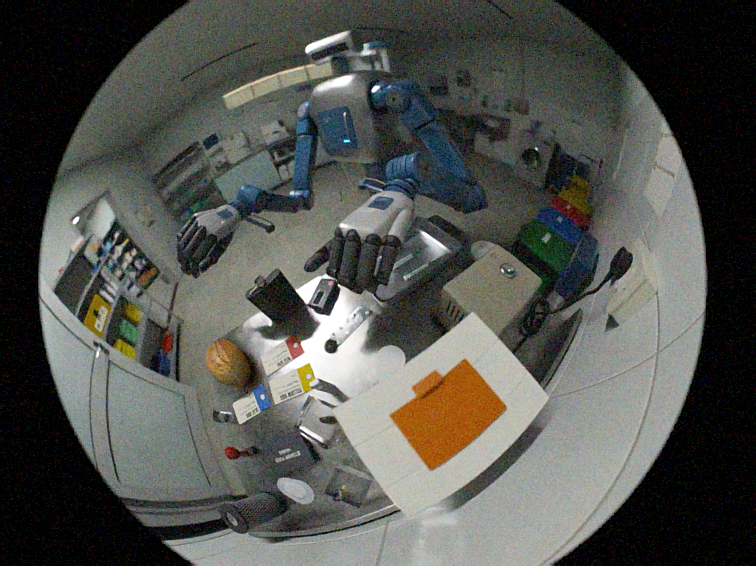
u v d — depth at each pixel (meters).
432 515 0.101
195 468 0.461
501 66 1.336
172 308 1.788
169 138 1.494
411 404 0.133
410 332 0.373
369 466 0.107
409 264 0.479
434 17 0.741
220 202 3.116
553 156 1.671
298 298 0.434
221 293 1.741
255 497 0.149
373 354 0.358
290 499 0.180
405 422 0.125
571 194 1.047
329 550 0.065
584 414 0.077
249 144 2.722
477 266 0.304
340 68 0.432
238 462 0.222
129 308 0.846
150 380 0.609
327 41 0.294
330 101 0.503
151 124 0.875
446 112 2.875
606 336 0.123
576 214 0.872
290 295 0.409
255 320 0.448
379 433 0.125
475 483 0.124
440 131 0.485
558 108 1.135
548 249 0.732
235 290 1.723
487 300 0.263
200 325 1.512
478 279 0.288
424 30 1.220
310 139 0.719
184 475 0.332
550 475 0.052
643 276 0.056
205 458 0.610
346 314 0.422
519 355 0.295
